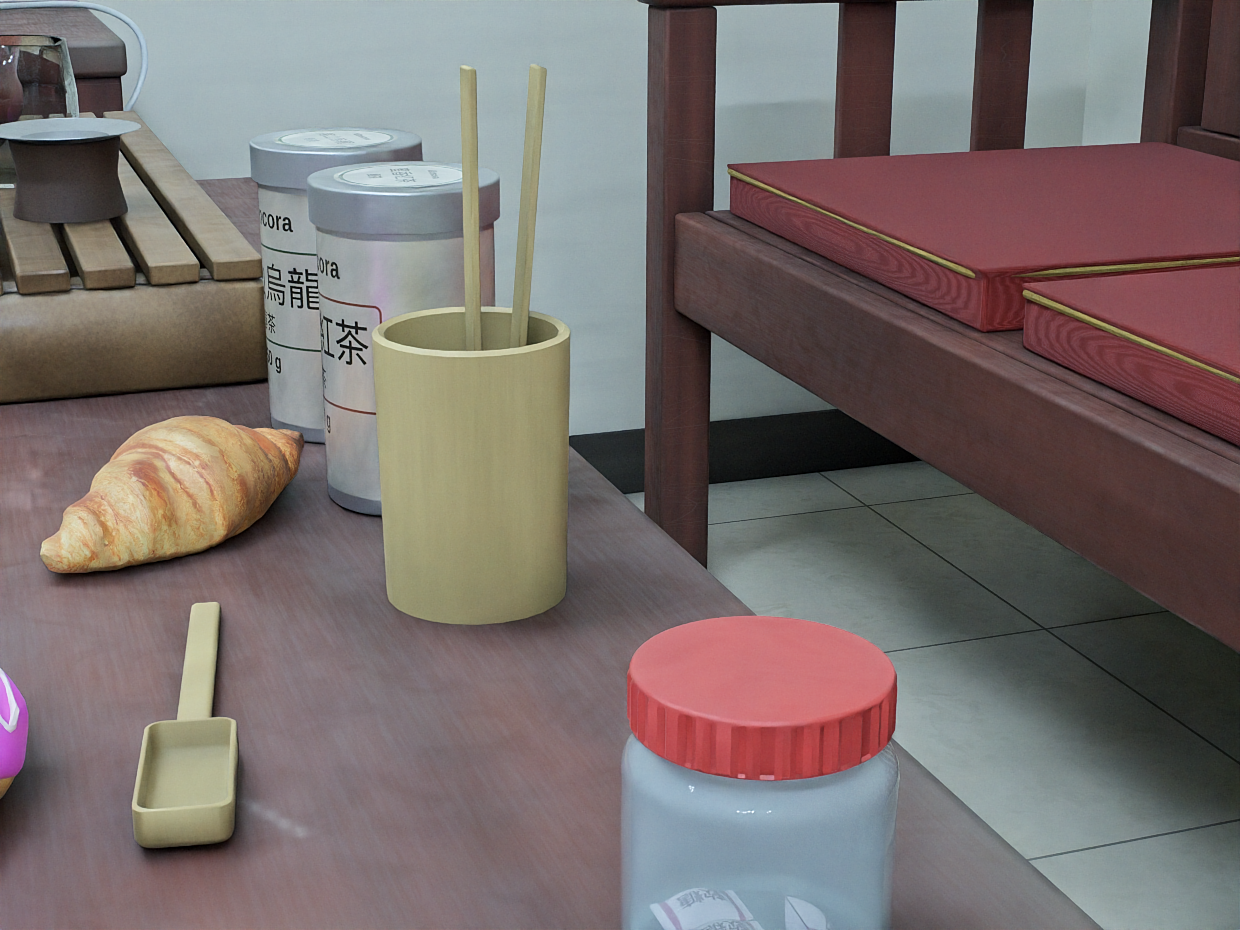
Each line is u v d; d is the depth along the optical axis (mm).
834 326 1610
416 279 735
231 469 729
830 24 2261
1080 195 1750
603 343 2283
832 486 2375
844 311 1589
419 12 2096
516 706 600
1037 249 1519
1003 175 1852
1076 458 1280
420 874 503
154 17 2005
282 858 510
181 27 2017
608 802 541
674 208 1934
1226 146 2027
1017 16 2022
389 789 547
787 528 2230
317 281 834
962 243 1540
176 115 2042
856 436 2430
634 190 2240
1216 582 1150
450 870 505
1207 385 1206
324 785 550
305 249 831
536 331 684
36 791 546
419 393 639
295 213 827
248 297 938
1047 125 2399
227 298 935
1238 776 1644
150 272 921
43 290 906
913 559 2136
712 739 421
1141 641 1920
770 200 1818
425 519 653
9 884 497
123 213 1039
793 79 2266
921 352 1470
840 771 425
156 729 561
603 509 776
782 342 1714
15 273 907
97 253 942
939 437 1457
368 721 590
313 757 566
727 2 1884
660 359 1984
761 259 1740
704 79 1904
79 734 580
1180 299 1355
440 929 477
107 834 522
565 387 661
